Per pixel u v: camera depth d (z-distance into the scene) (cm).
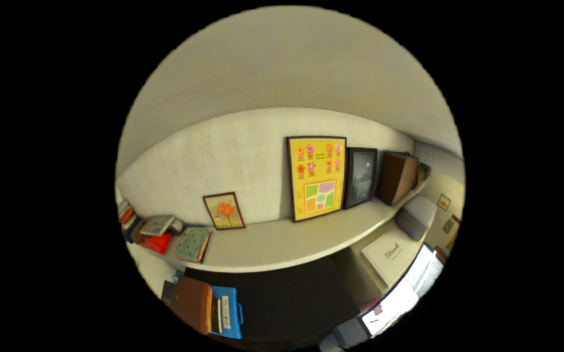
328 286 32.4
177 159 36.2
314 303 25.7
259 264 38.3
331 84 17.7
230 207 53.3
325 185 59.6
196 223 53.5
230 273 37.9
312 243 48.2
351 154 56.3
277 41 5.4
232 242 48.3
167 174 36.3
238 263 37.4
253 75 13.1
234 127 40.2
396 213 59.9
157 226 30.4
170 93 6.4
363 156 59.6
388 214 55.6
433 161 53.2
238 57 7.1
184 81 6.3
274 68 11.9
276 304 26.1
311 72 13.5
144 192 30.5
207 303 15.5
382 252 38.9
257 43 5.2
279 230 57.5
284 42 5.6
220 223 54.4
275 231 56.9
